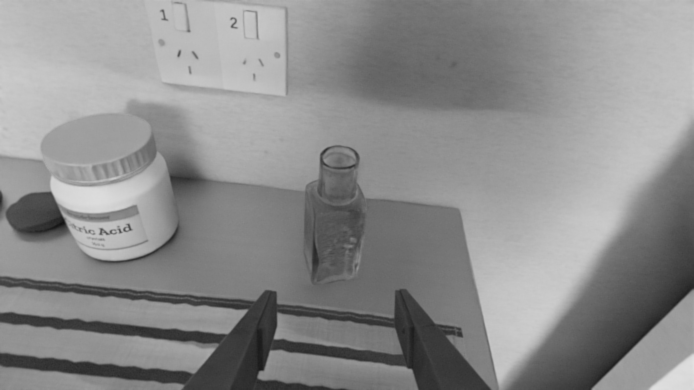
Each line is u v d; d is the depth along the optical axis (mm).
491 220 460
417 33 336
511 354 631
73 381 269
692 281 500
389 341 312
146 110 400
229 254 367
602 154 396
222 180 450
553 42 333
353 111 385
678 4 309
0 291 316
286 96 380
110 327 301
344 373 290
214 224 394
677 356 336
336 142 409
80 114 409
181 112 399
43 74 384
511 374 669
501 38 334
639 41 328
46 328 296
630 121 372
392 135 399
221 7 325
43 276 331
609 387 413
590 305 543
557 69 347
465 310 342
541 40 333
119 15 344
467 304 347
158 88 384
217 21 332
